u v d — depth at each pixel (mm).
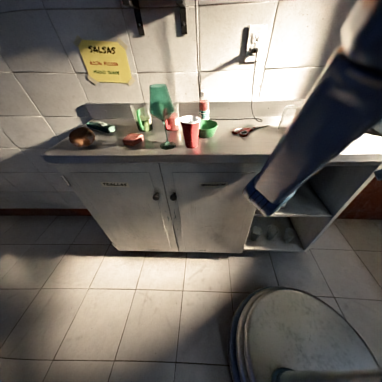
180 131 806
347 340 721
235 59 768
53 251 1365
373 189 1267
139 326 992
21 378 868
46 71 836
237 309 941
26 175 1305
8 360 918
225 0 653
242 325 812
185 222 957
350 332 739
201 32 713
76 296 1121
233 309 1035
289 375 541
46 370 887
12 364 907
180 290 1122
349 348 704
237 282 1147
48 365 899
